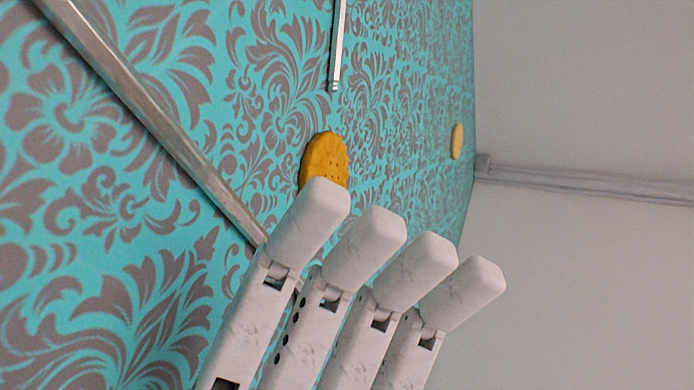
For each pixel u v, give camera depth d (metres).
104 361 0.134
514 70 0.660
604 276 0.682
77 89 0.115
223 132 0.170
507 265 0.737
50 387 0.120
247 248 0.195
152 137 0.140
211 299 0.177
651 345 0.606
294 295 0.242
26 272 0.110
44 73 0.107
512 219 0.790
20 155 0.105
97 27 0.110
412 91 0.396
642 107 0.632
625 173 0.744
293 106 0.214
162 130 0.134
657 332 0.614
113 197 0.130
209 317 0.177
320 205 0.113
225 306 0.186
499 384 0.627
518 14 0.587
